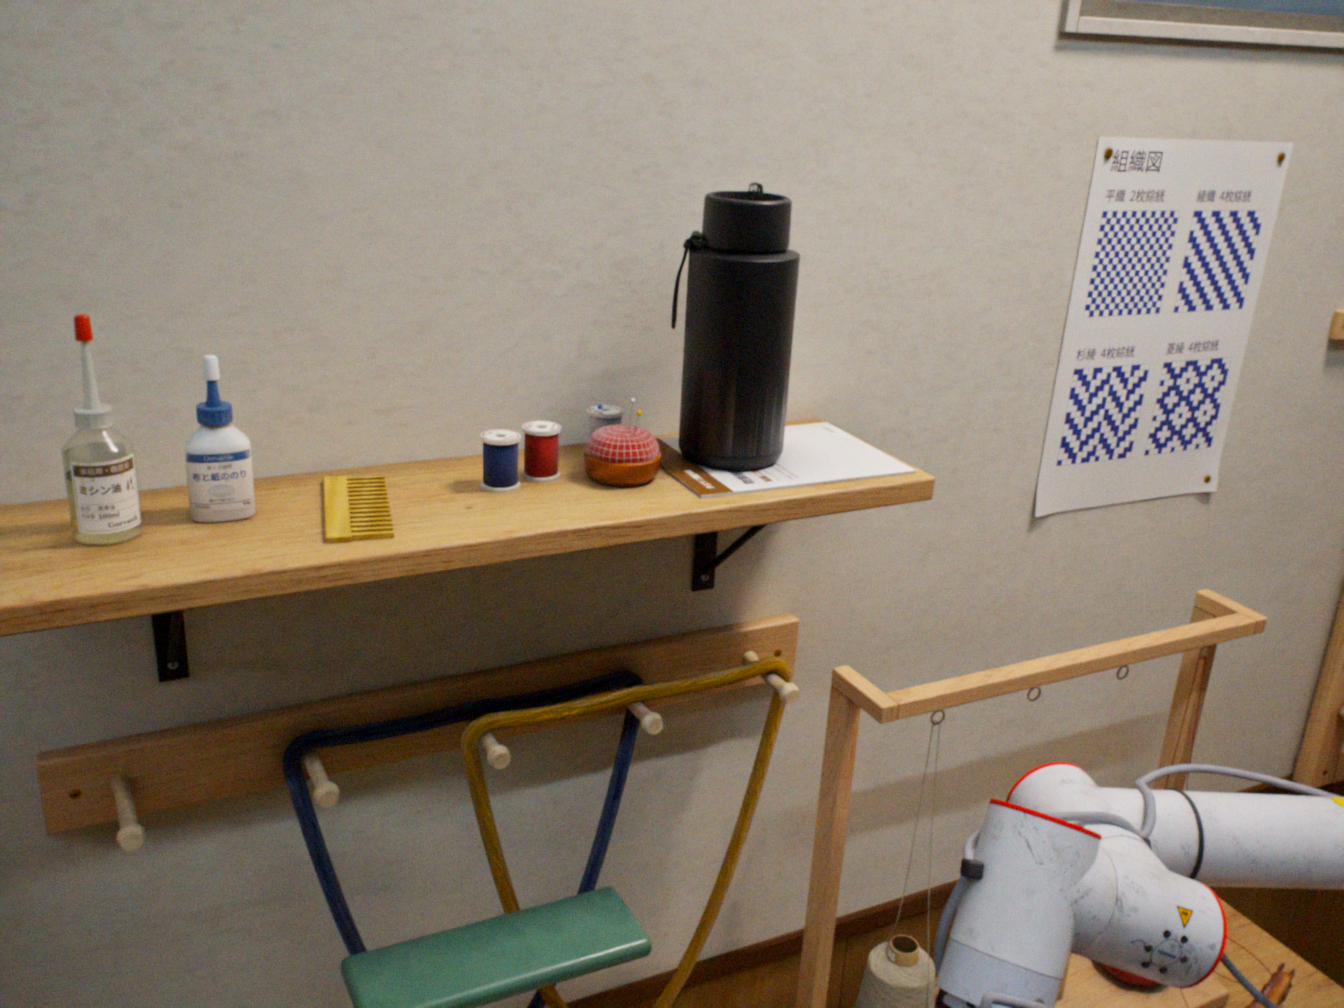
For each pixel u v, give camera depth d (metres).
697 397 1.065
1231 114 1.370
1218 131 1.370
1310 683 1.833
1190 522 1.581
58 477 0.951
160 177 0.912
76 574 0.830
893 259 1.233
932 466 1.351
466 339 1.061
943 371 1.312
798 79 1.118
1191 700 1.575
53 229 0.892
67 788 1.018
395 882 1.221
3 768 1.009
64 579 0.822
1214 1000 1.593
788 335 1.055
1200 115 1.350
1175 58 1.307
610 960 1.104
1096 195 1.321
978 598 1.454
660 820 1.350
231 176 0.933
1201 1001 1.584
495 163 1.020
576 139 1.044
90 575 0.830
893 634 1.412
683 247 1.042
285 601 1.069
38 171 0.876
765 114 1.115
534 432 1.023
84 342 0.841
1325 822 1.030
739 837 1.314
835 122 1.150
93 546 0.874
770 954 1.495
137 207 0.912
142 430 0.967
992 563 1.445
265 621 1.067
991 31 1.193
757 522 1.028
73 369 0.930
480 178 1.019
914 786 1.517
